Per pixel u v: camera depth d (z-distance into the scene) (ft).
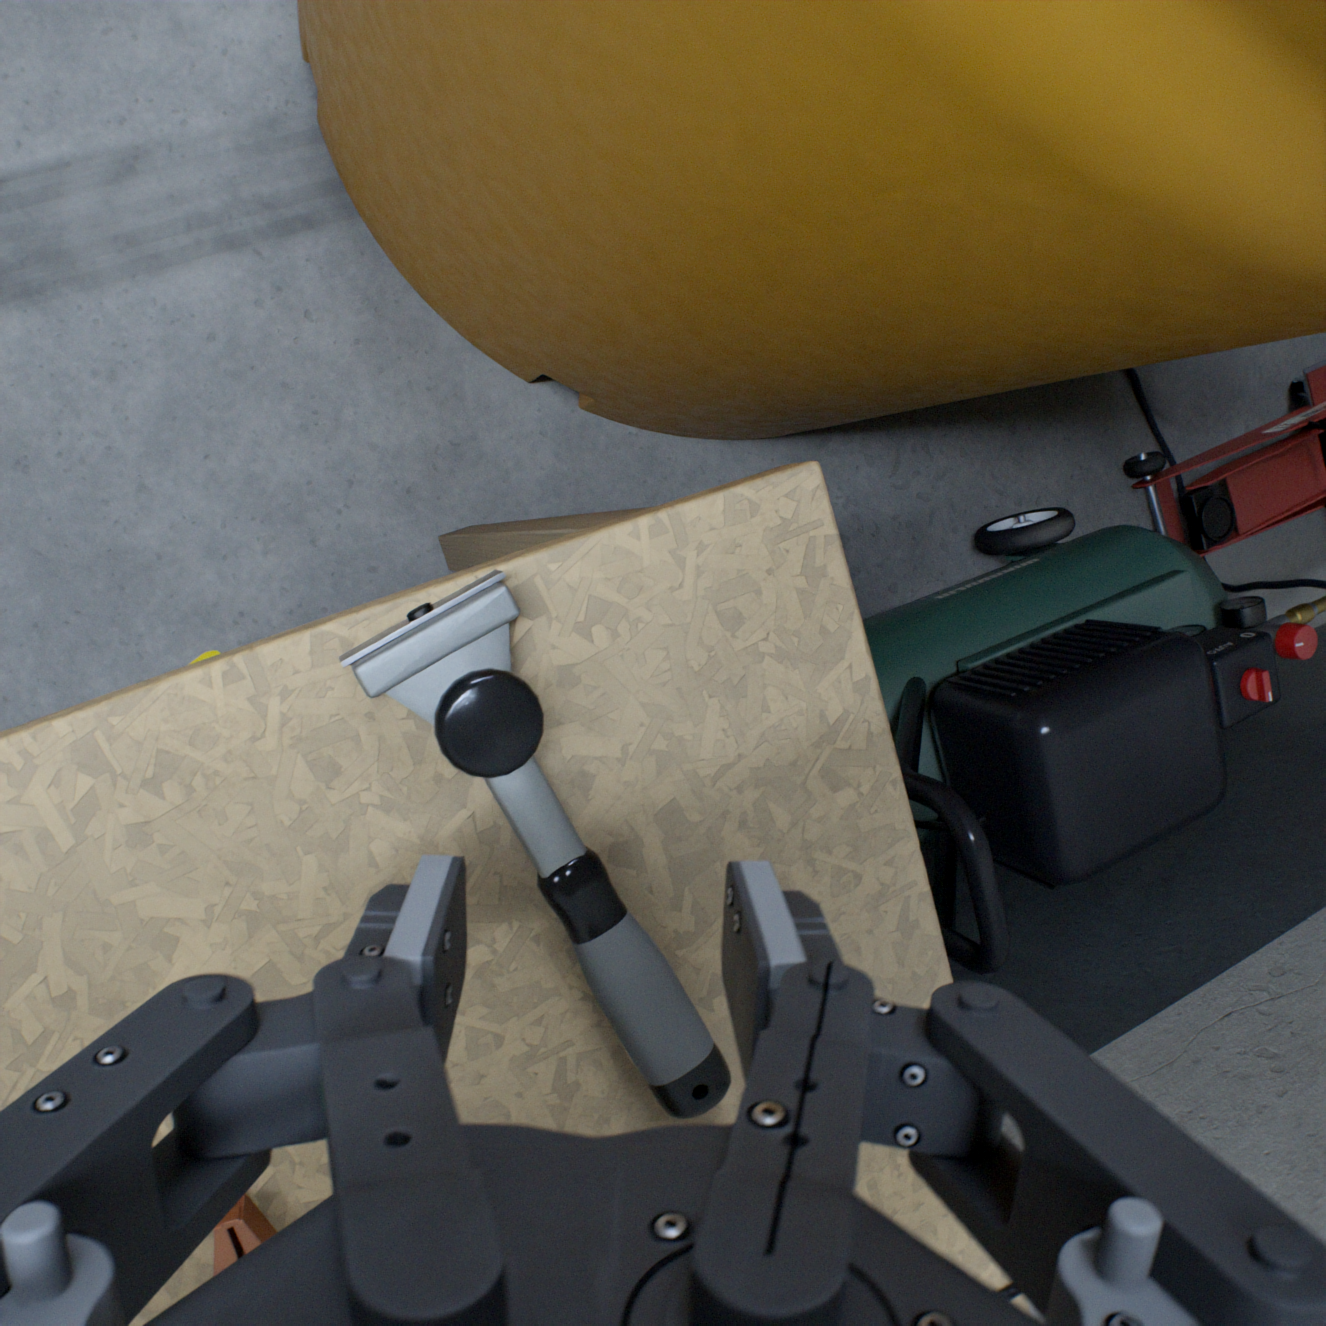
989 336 2.080
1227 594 5.168
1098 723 2.820
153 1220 0.345
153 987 1.107
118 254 3.361
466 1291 0.241
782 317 2.299
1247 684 3.160
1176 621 3.627
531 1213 0.305
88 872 1.072
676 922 1.310
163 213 3.393
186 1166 0.393
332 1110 0.317
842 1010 0.422
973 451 4.562
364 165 3.144
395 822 1.180
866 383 2.693
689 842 1.303
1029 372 2.396
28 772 1.042
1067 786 2.818
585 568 1.221
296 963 1.158
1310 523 5.328
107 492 3.441
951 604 3.686
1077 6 1.107
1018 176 1.415
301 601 3.704
